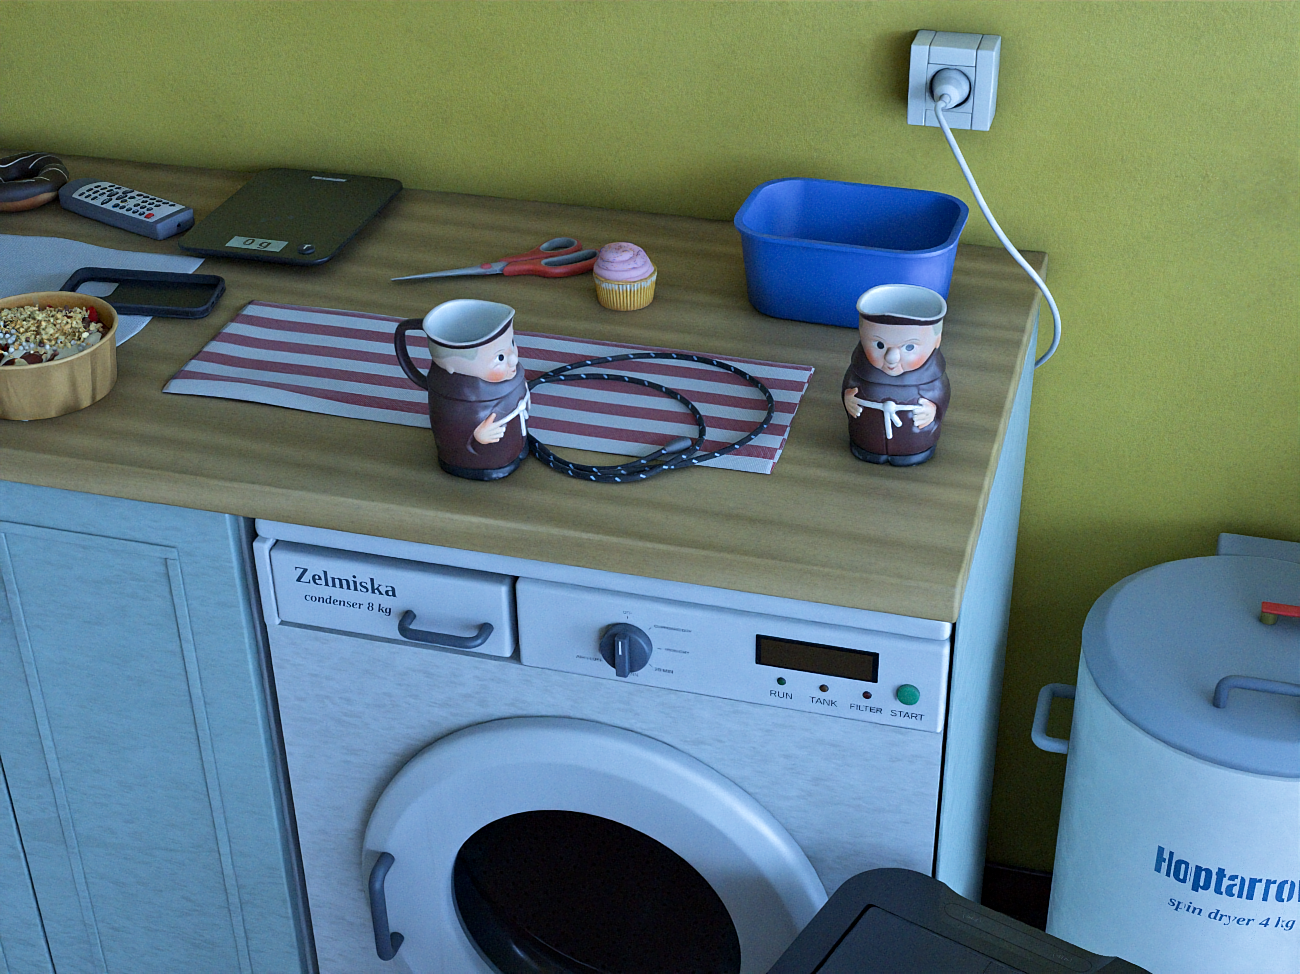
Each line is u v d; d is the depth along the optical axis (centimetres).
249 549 165.6
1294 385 191.9
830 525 149.2
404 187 209.6
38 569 170.9
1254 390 193.4
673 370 171.1
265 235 194.5
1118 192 186.8
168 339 178.8
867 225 185.7
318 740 172.5
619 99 196.9
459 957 177.8
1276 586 187.8
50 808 187.5
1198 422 197.0
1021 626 216.1
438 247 195.6
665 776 158.9
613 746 159.3
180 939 192.2
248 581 167.0
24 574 171.7
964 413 164.0
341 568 160.3
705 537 148.1
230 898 186.3
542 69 197.6
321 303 184.8
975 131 187.8
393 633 162.4
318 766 174.2
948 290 181.4
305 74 205.9
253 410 166.8
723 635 152.5
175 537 164.1
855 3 184.6
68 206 204.8
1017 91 184.5
